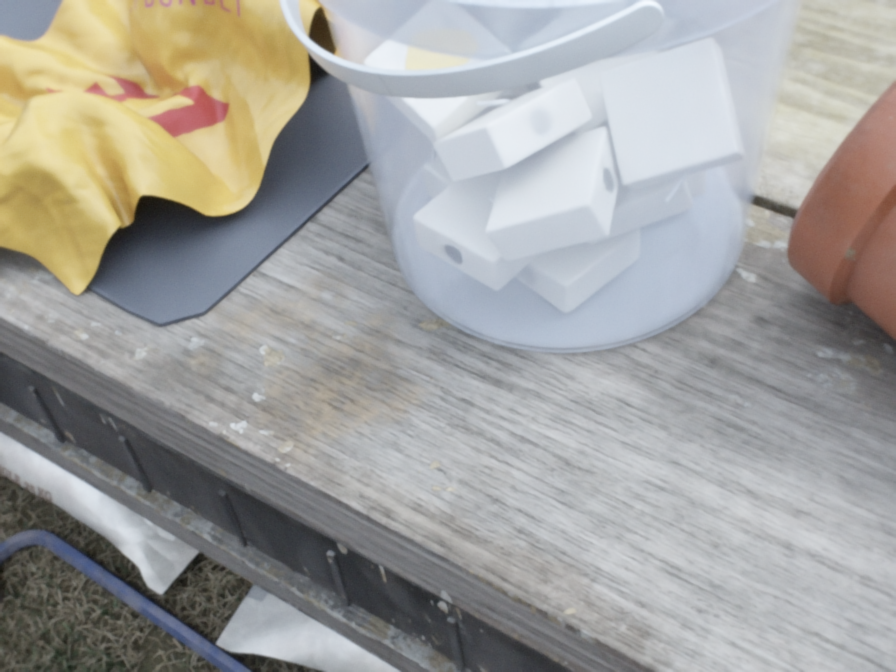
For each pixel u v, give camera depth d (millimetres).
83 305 543
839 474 448
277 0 551
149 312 532
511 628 454
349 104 610
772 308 502
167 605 1330
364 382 498
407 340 511
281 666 1277
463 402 487
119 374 514
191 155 559
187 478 912
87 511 1361
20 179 529
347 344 512
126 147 536
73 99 541
